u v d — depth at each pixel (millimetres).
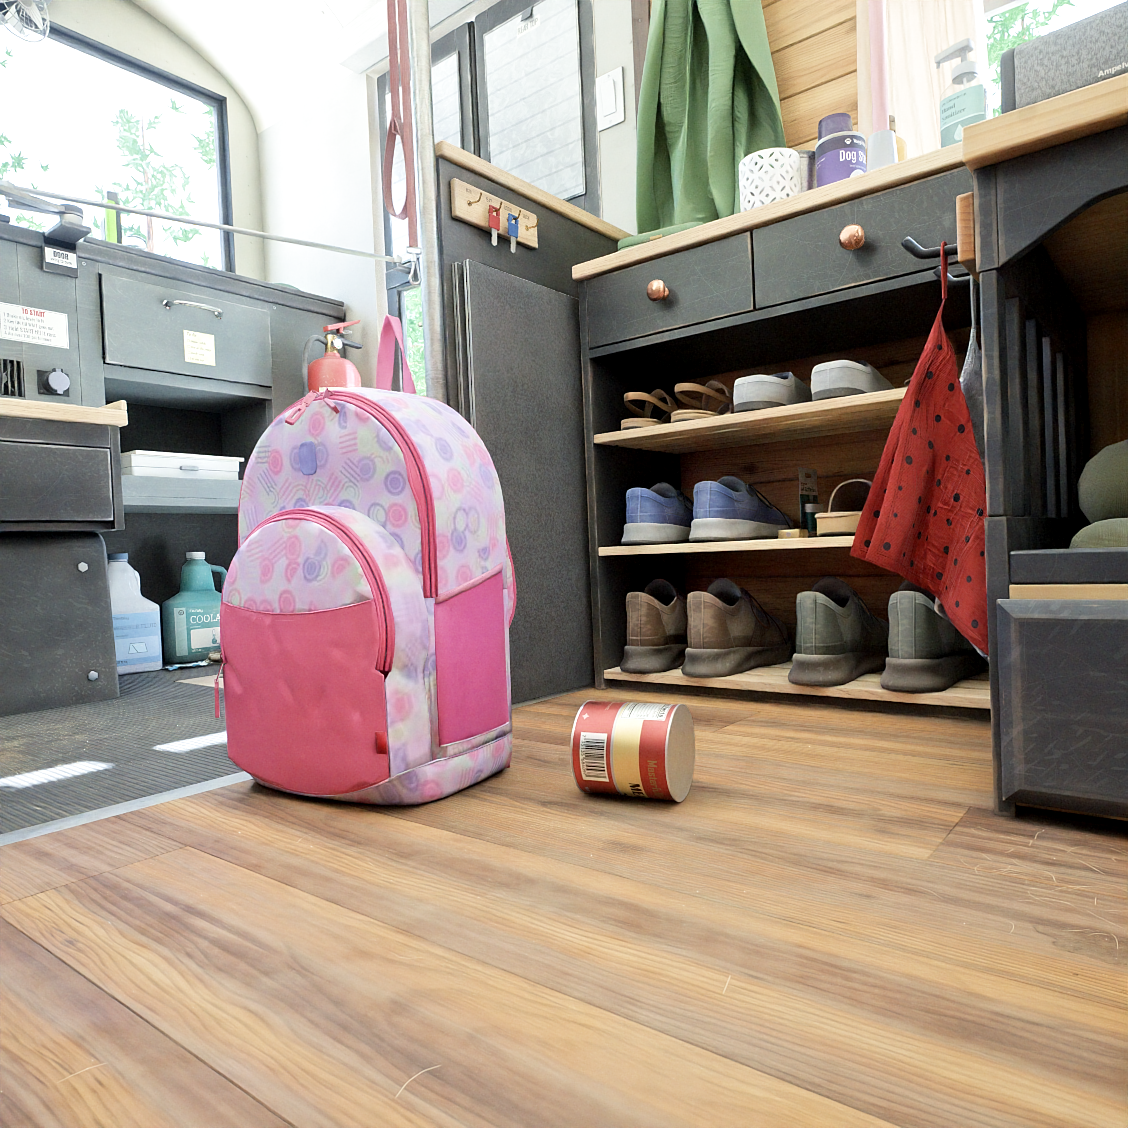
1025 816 711
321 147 2378
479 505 872
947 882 583
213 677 1818
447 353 1276
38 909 604
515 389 1350
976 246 707
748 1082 377
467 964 496
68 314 1775
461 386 1282
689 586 1674
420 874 640
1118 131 641
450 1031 427
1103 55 648
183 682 1763
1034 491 873
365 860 675
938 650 1129
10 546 1472
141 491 1889
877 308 1194
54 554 1526
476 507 866
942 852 639
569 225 1528
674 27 1536
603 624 1446
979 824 697
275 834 749
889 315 1235
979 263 706
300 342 2231
